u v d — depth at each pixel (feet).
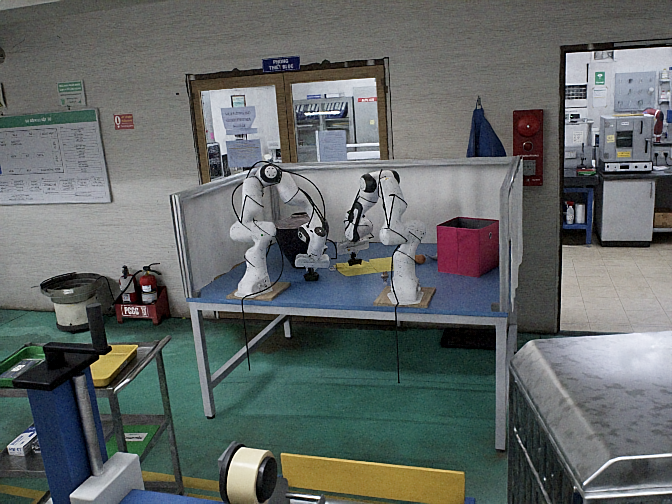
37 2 6.604
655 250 21.245
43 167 17.755
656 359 6.217
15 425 12.221
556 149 13.851
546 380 6.111
